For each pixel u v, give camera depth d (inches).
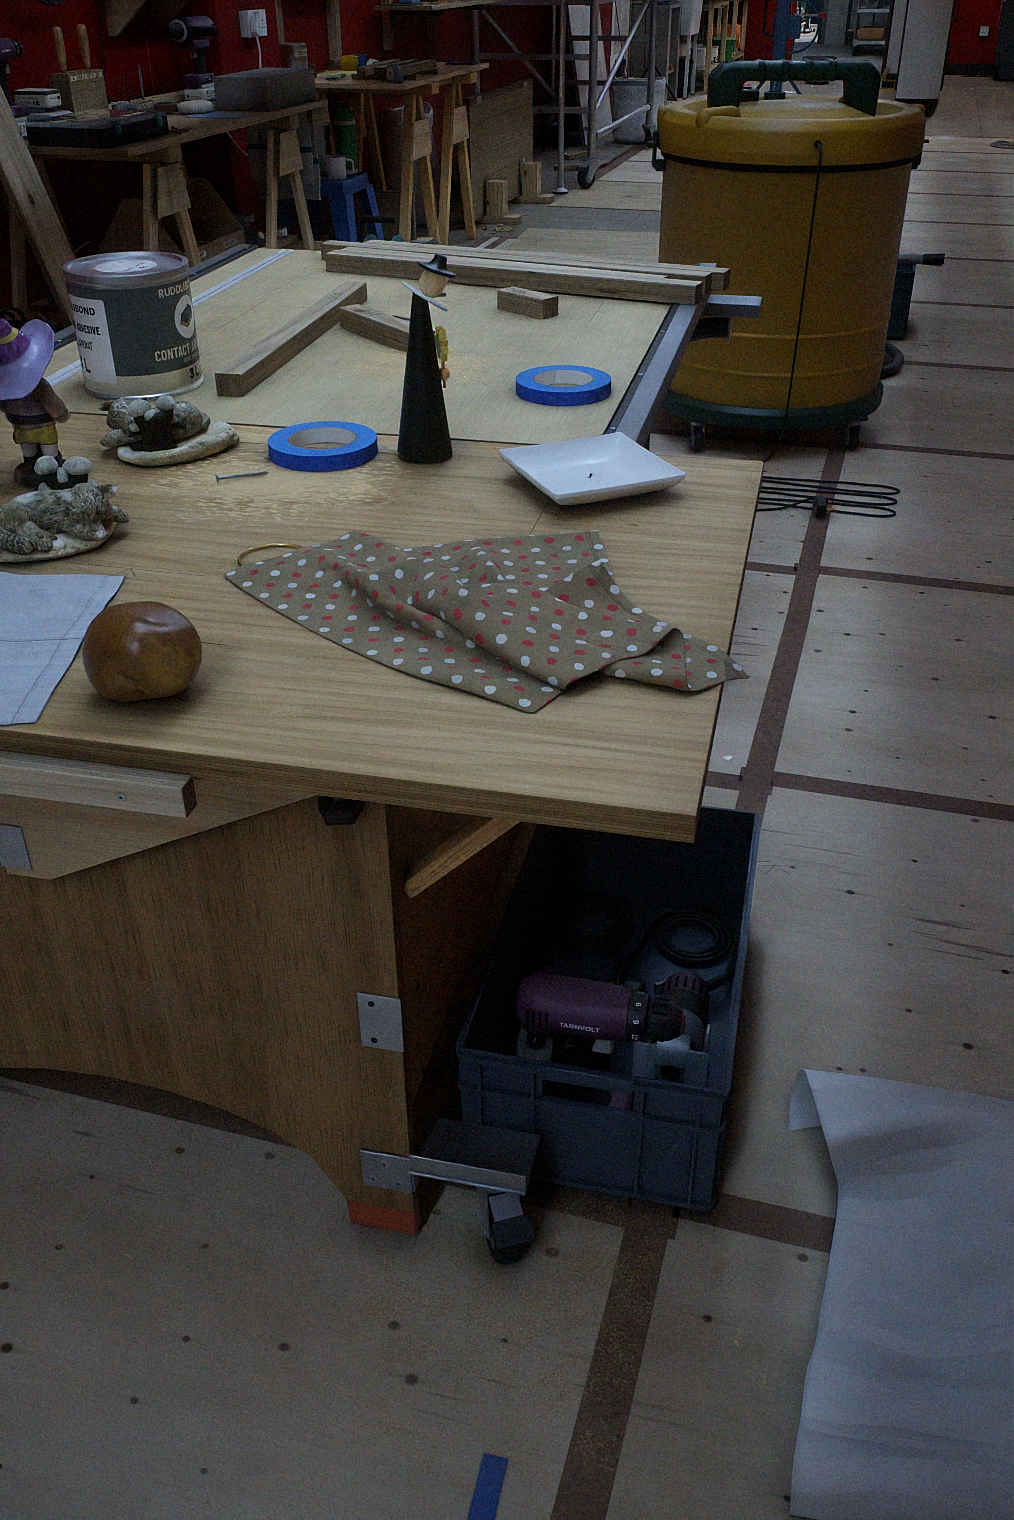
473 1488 47.14
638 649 41.25
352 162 196.43
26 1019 54.15
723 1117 54.44
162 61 180.85
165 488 54.98
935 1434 46.98
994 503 129.45
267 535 50.51
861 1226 56.05
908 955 71.79
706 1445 48.43
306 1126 53.65
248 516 52.21
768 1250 55.65
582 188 298.00
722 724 93.17
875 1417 47.79
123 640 37.57
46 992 52.93
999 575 114.74
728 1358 51.41
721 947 71.07
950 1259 53.62
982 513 127.21
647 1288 54.08
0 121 133.53
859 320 134.35
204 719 38.50
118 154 136.29
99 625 38.17
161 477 56.13
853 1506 45.56
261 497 54.00
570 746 37.06
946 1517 44.70
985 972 70.56
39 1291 54.18
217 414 63.65
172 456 56.95
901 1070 64.47
